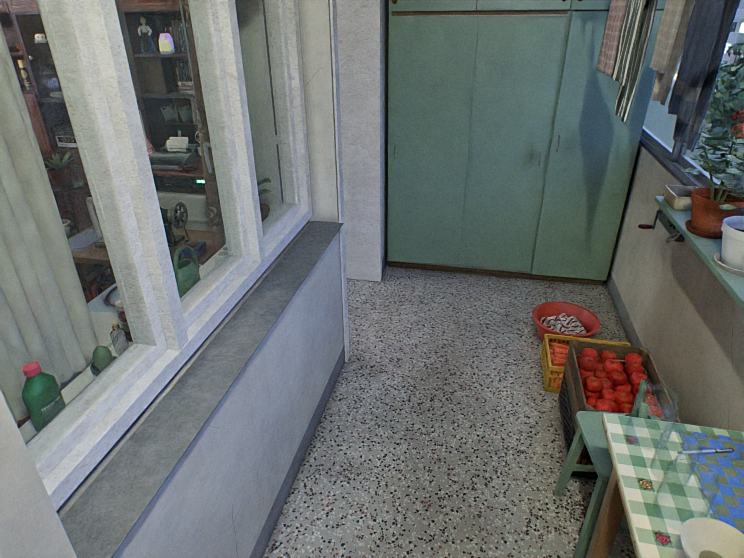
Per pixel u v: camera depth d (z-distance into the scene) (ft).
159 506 3.792
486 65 10.035
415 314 10.761
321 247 7.148
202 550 4.527
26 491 2.589
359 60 9.848
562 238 11.298
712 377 6.409
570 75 9.773
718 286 6.473
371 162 10.748
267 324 5.428
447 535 6.271
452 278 12.161
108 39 3.410
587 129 10.151
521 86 10.076
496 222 11.486
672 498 3.760
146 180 3.933
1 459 2.429
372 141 10.534
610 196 10.657
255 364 5.311
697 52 4.882
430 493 6.813
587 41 9.452
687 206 6.888
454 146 10.852
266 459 5.876
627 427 4.394
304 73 7.025
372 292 11.607
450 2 9.636
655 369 7.183
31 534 2.645
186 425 4.127
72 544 3.219
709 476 3.924
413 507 6.625
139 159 3.830
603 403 6.622
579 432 6.137
